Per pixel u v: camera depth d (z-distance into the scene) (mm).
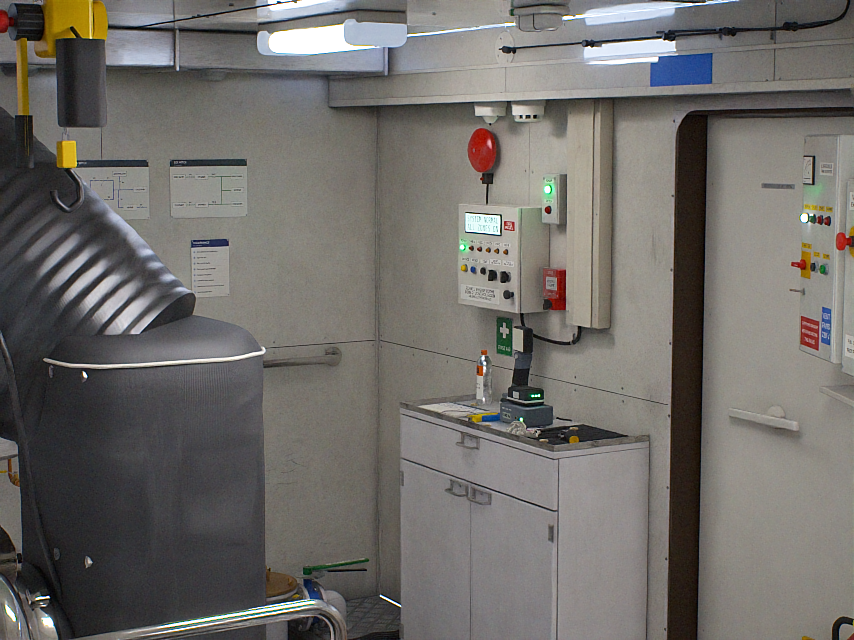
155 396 2854
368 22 4476
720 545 4770
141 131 5750
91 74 2584
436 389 5969
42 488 2970
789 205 4436
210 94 5873
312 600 2409
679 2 4223
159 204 5812
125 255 3021
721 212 4682
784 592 4543
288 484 6195
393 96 5689
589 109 4953
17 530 5657
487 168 5498
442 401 5567
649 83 4445
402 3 4256
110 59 5158
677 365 4757
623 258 4942
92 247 2975
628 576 4887
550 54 4845
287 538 6216
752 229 4571
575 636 4804
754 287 4578
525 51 4959
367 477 6374
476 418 5180
